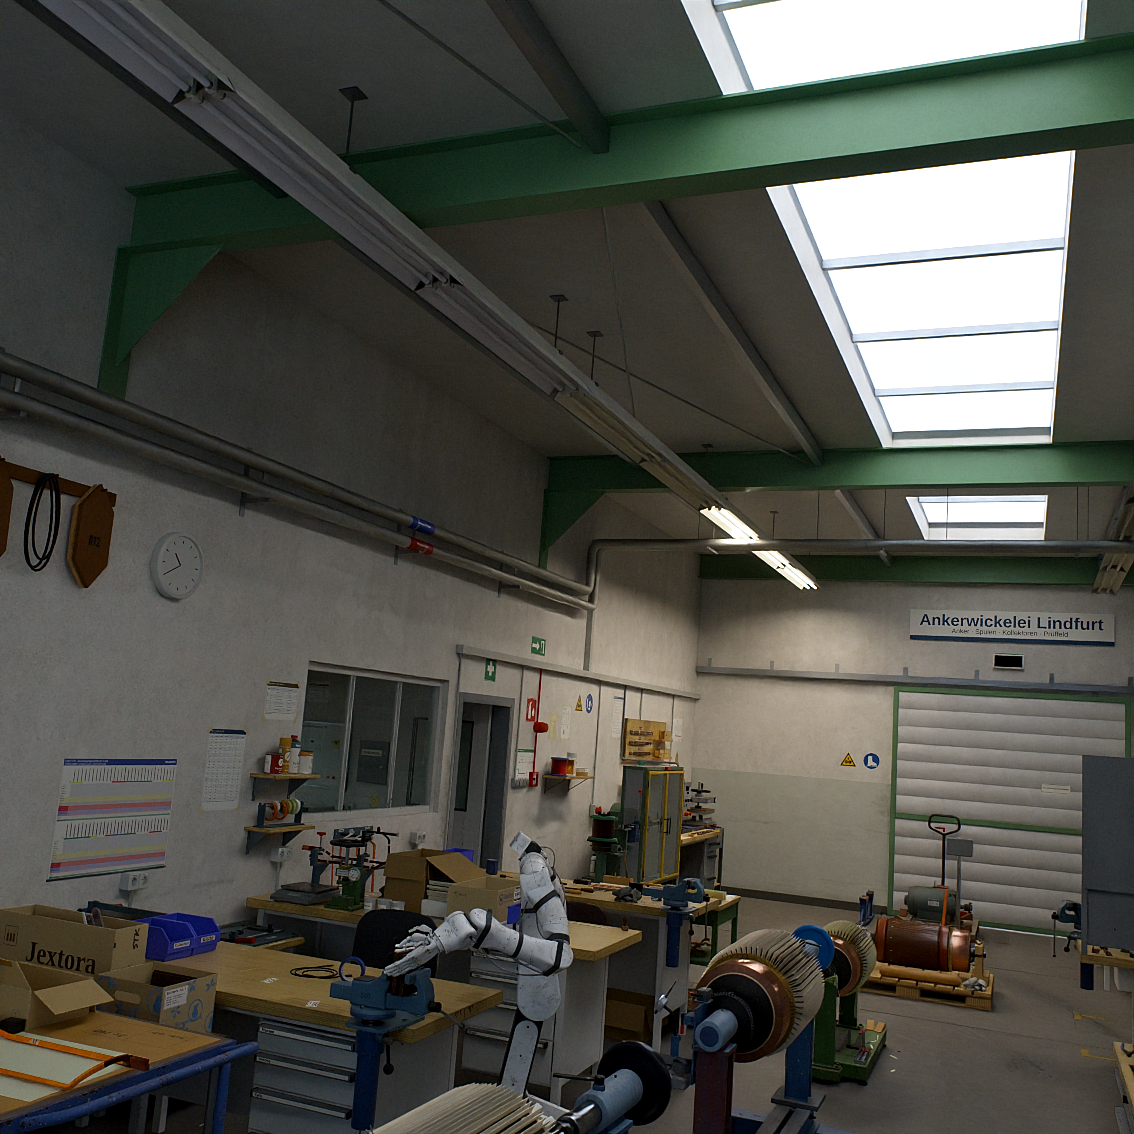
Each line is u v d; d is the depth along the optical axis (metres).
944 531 12.597
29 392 4.699
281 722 6.313
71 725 4.925
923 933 8.882
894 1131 5.552
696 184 4.150
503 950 3.652
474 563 8.131
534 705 9.550
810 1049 4.888
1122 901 6.080
